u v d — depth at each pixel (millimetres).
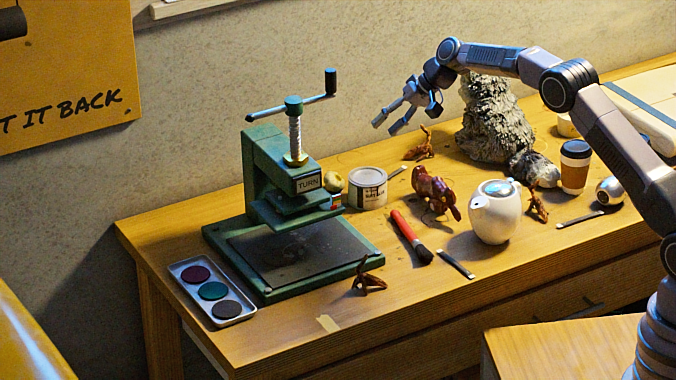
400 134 3141
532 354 2662
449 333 2751
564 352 2666
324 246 2713
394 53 3027
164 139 2825
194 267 2694
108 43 2649
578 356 2655
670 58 3445
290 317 2567
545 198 2903
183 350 3104
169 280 2672
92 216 2821
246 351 2484
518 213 2714
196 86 2807
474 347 2808
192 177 2903
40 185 2727
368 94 3042
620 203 2883
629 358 2648
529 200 2852
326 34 2912
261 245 2719
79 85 2658
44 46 2584
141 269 2876
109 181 2804
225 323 2537
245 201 2804
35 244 2782
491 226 2705
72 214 2795
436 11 3034
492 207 2694
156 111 2786
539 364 2636
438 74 2646
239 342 2507
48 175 2726
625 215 2844
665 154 2971
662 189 2327
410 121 3139
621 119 2398
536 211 2862
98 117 2711
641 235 2933
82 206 2798
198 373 3157
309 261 2671
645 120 3007
